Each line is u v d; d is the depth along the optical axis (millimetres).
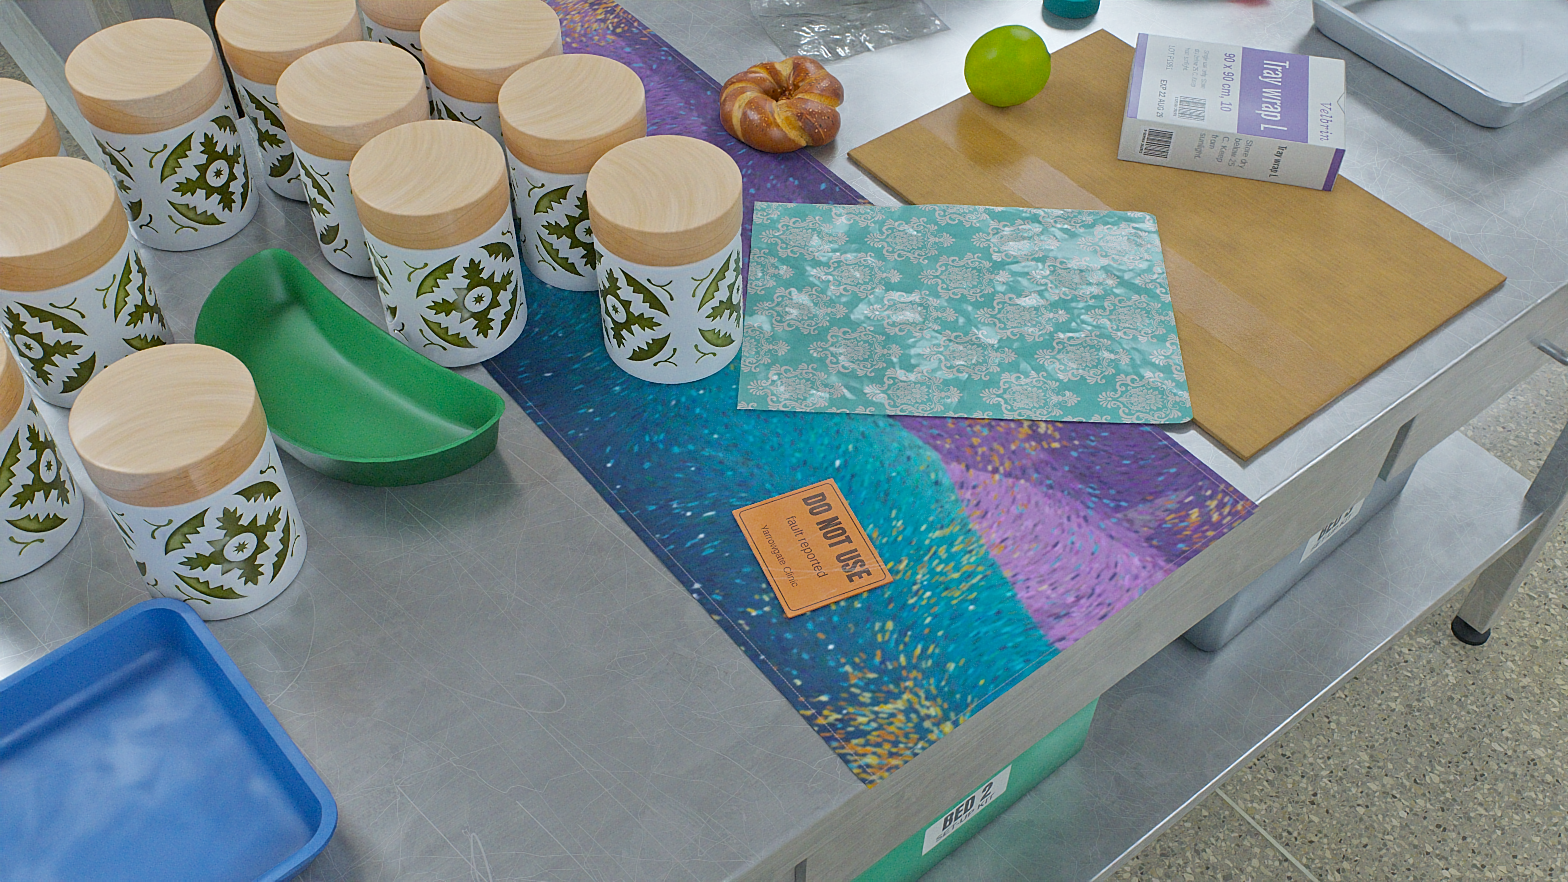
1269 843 1802
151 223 1144
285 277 1113
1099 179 1224
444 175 1003
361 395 1059
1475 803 1839
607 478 1013
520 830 843
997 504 1001
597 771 868
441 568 963
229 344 1081
